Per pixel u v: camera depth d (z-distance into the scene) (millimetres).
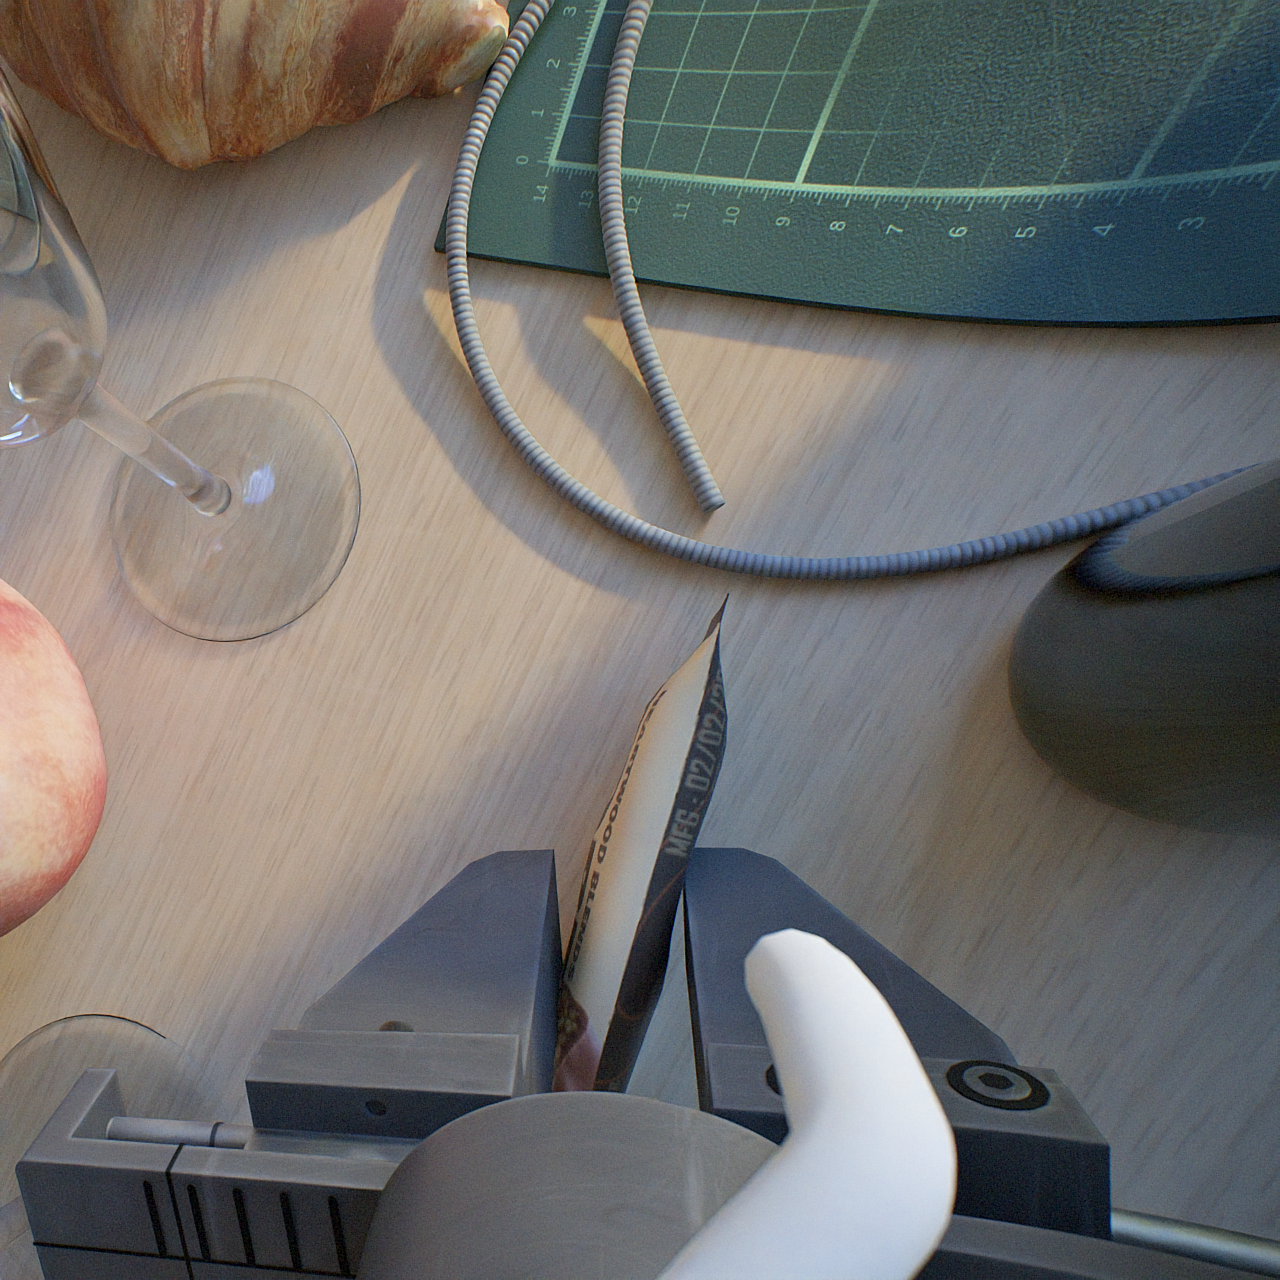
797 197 231
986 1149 118
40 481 287
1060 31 220
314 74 245
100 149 284
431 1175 117
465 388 254
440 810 253
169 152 257
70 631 284
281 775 265
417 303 258
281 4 237
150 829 275
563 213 245
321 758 262
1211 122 214
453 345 255
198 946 271
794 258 231
